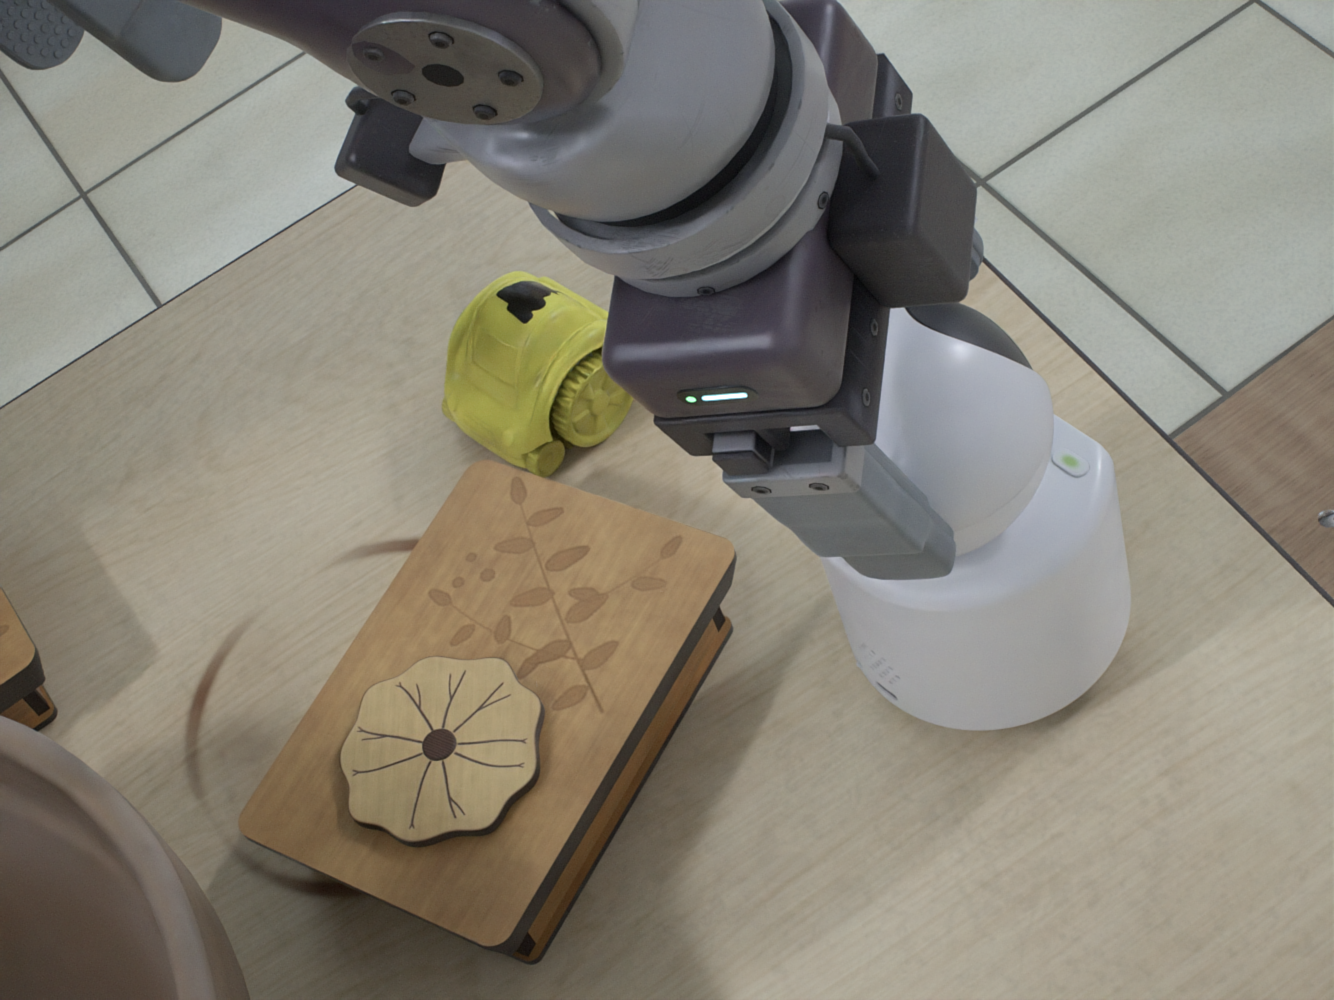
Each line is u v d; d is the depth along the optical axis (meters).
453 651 0.713
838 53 0.506
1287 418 1.082
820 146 0.471
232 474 0.831
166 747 0.767
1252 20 1.852
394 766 0.688
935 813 0.684
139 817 0.597
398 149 0.530
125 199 2.062
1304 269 1.692
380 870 0.674
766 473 0.527
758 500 0.543
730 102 0.447
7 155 2.144
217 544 0.814
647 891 0.692
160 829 0.748
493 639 0.712
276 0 0.397
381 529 0.799
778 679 0.725
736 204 0.461
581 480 0.790
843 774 0.699
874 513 0.541
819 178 0.479
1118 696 0.691
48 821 0.642
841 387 0.502
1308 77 1.802
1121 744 0.682
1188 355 1.672
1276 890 0.642
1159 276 1.721
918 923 0.664
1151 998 0.633
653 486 0.781
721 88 0.445
